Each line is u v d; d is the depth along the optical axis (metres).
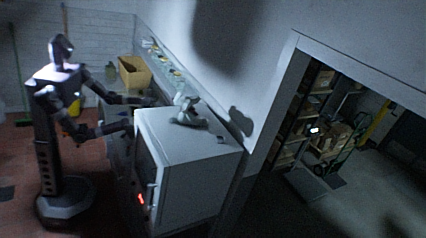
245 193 1.917
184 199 1.633
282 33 1.310
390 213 3.546
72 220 2.281
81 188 2.438
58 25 3.126
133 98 2.066
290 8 1.249
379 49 0.925
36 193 2.564
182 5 2.257
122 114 2.508
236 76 1.686
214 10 1.828
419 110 0.835
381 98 4.840
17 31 2.964
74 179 2.504
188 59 2.264
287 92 1.430
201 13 1.989
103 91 2.032
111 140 3.034
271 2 1.352
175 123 1.704
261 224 2.892
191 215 1.803
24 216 2.351
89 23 3.281
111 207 2.631
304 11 1.182
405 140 4.672
